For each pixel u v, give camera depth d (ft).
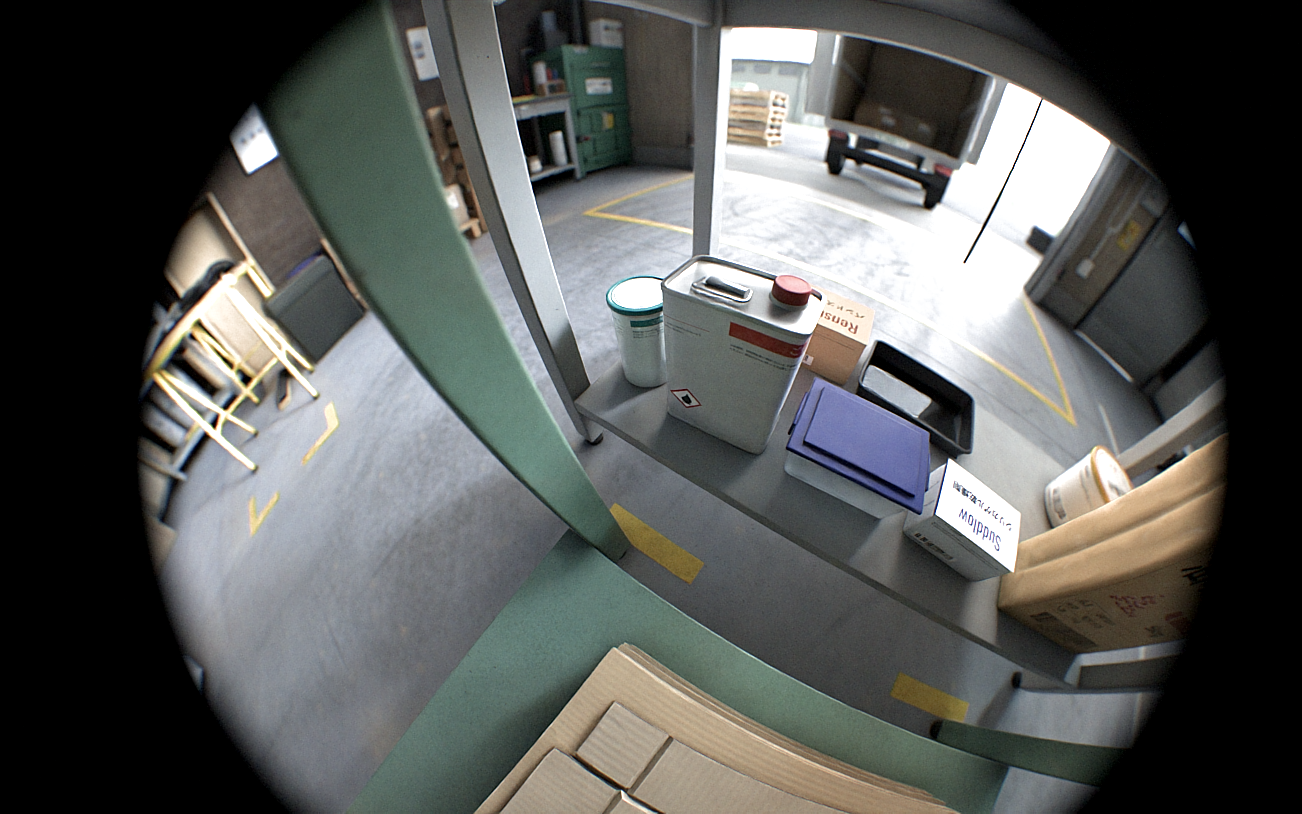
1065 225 3.116
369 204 0.195
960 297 3.908
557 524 1.953
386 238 0.235
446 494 2.037
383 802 0.502
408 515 1.921
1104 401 2.795
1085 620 0.629
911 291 3.780
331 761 0.750
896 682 1.351
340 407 2.562
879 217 5.949
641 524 1.967
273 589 1.350
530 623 1.117
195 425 1.855
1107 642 0.563
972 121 4.365
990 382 2.779
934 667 1.362
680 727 0.744
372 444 2.277
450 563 1.756
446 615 1.561
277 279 3.052
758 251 4.103
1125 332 3.014
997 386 2.750
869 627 1.565
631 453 2.253
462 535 1.873
